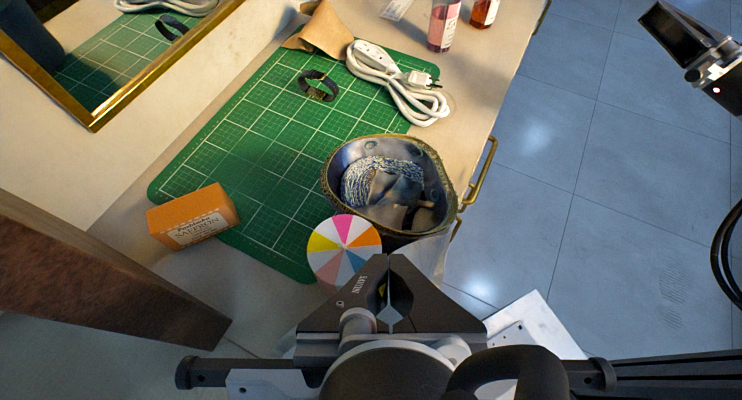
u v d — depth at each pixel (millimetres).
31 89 366
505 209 1457
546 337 777
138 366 404
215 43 561
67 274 202
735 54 362
